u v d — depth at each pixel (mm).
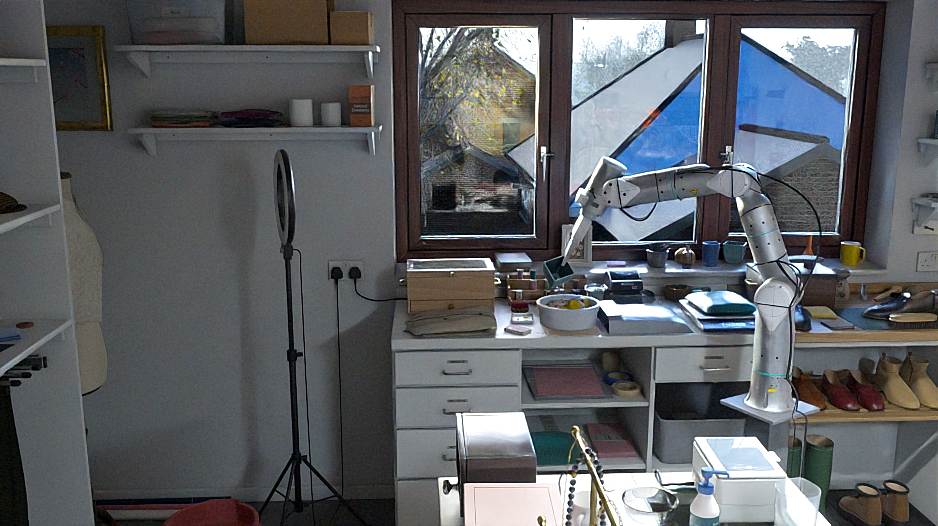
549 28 3768
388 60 3543
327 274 3716
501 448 1791
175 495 3876
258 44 3269
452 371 3230
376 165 3629
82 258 2953
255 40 3265
